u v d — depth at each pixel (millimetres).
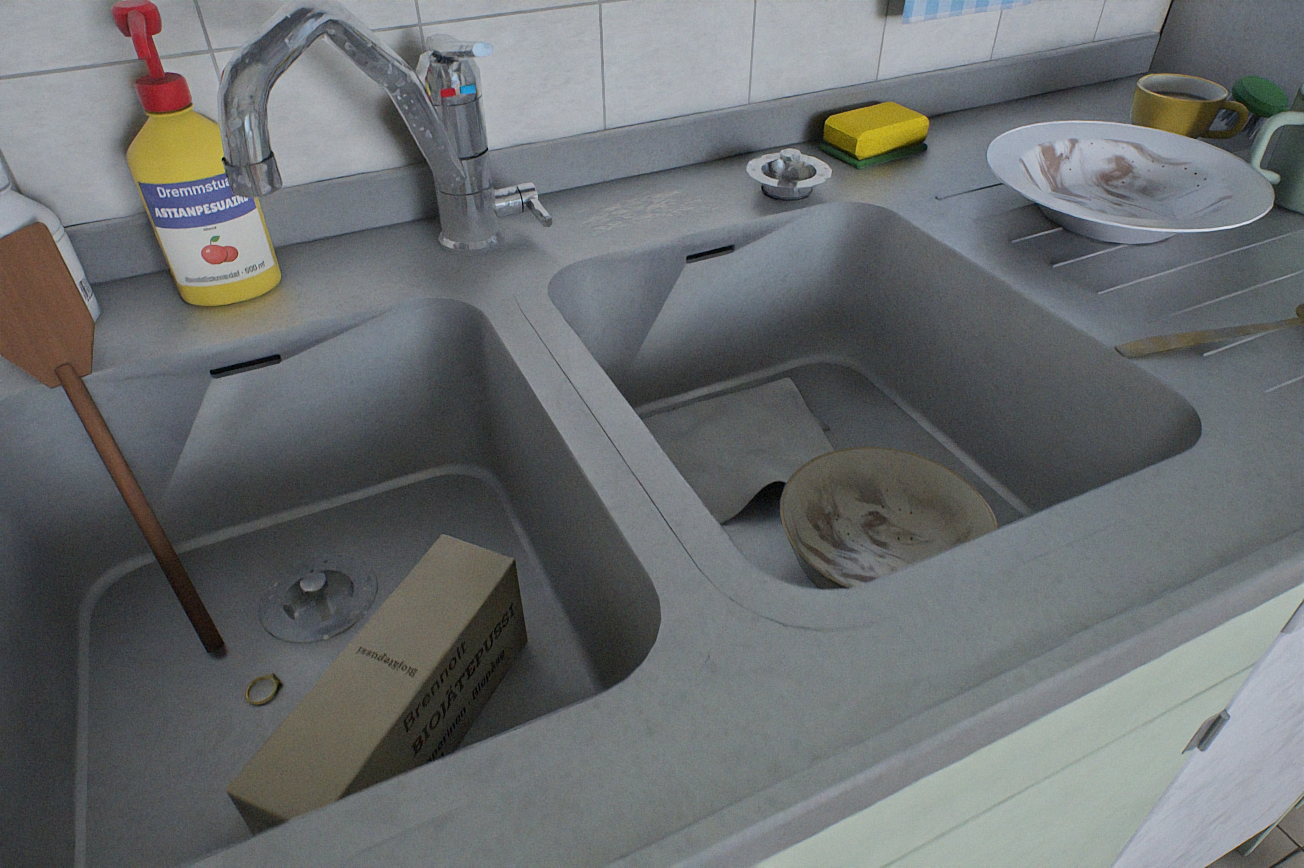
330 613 642
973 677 396
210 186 591
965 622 420
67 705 554
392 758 470
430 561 549
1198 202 729
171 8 598
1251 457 511
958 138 887
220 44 623
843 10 827
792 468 723
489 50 536
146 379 595
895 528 667
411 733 483
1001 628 417
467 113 636
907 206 766
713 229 734
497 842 339
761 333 820
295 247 713
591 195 787
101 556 643
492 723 557
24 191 622
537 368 581
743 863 351
